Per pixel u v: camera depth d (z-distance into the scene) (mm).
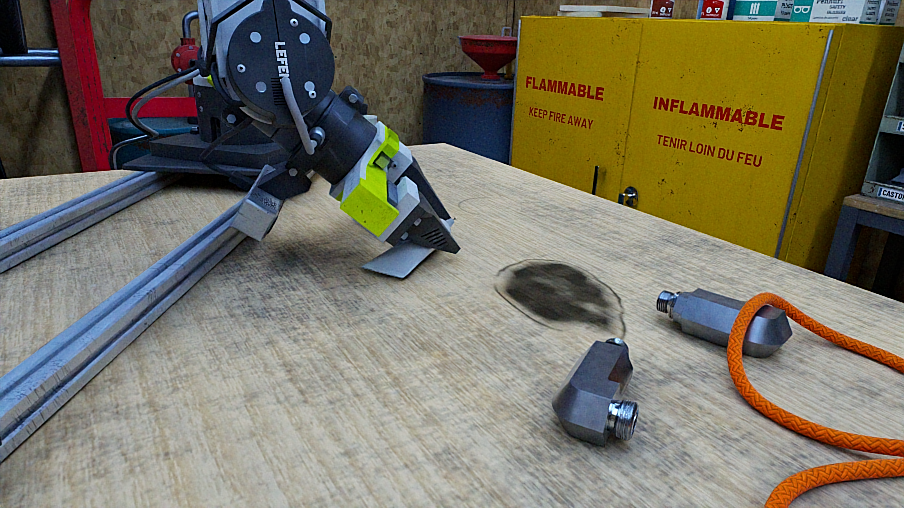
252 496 236
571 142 2013
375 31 2540
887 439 264
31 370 278
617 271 466
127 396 294
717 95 1535
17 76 1958
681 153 1655
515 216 588
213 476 245
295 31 362
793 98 1376
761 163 1466
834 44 1301
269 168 502
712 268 479
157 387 301
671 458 266
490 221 571
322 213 575
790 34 1358
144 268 438
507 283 437
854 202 1415
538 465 258
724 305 355
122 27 2065
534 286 432
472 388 311
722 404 305
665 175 1713
